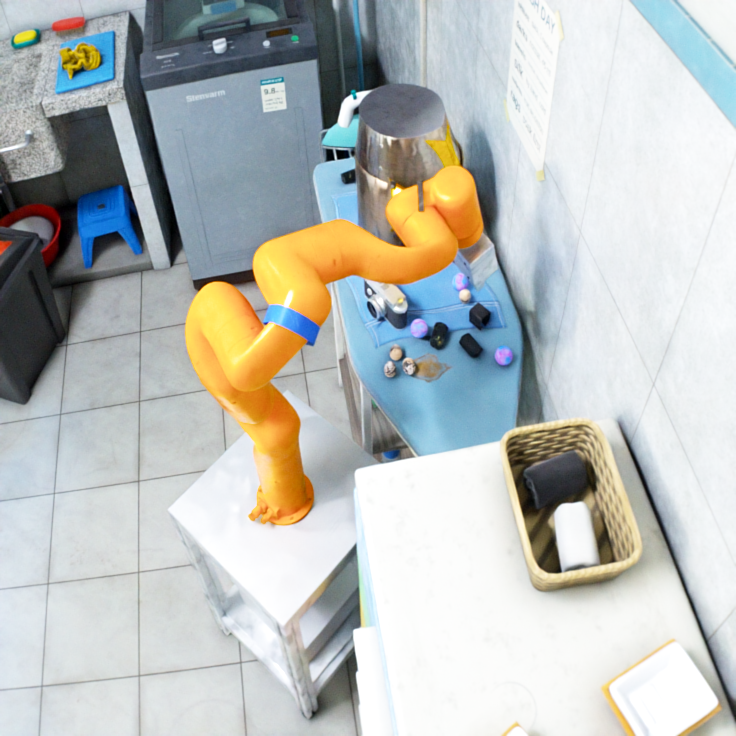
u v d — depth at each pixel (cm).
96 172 331.3
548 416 154.5
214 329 115.9
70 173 330.1
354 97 196.8
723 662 90.4
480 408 148.2
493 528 108.1
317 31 295.6
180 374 273.3
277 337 110.0
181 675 206.0
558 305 140.1
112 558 231.6
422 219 120.8
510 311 162.1
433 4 198.8
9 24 279.4
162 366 276.7
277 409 139.2
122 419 264.4
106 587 225.7
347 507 159.6
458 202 120.6
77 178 332.4
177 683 204.7
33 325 272.1
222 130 246.2
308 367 267.4
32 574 231.3
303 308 109.0
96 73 252.3
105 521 240.1
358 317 167.0
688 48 81.7
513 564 104.2
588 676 92.9
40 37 279.5
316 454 168.8
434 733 91.8
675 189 90.2
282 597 149.2
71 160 325.5
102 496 246.1
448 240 118.7
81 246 303.7
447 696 94.4
